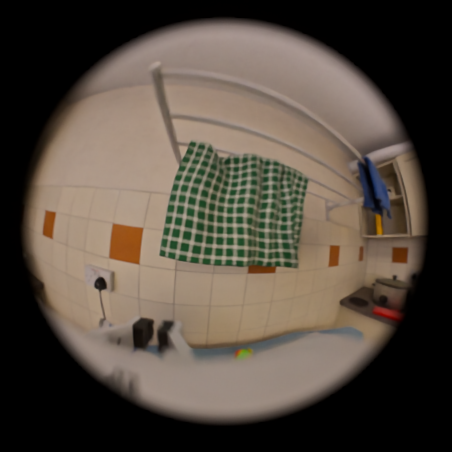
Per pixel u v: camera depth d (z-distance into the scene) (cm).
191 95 48.1
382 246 56.0
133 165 38.3
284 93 47.8
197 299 38.2
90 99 32.7
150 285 35.2
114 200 35.5
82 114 31.5
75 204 30.4
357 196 71.2
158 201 39.3
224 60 33.0
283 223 27.6
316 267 51.4
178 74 9.3
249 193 25.0
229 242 24.1
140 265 35.4
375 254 61.7
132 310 32.0
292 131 60.3
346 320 45.4
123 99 39.0
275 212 26.3
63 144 28.1
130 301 32.5
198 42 21.9
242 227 23.8
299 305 46.9
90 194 32.9
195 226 21.9
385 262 50.2
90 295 28.0
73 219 29.7
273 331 42.6
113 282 31.6
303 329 46.2
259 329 41.4
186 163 23.7
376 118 30.1
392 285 28.0
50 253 23.4
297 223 29.5
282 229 27.5
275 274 45.9
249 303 41.9
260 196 27.4
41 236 21.9
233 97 54.1
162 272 36.8
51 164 25.5
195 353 28.0
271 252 25.6
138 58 23.3
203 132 46.4
